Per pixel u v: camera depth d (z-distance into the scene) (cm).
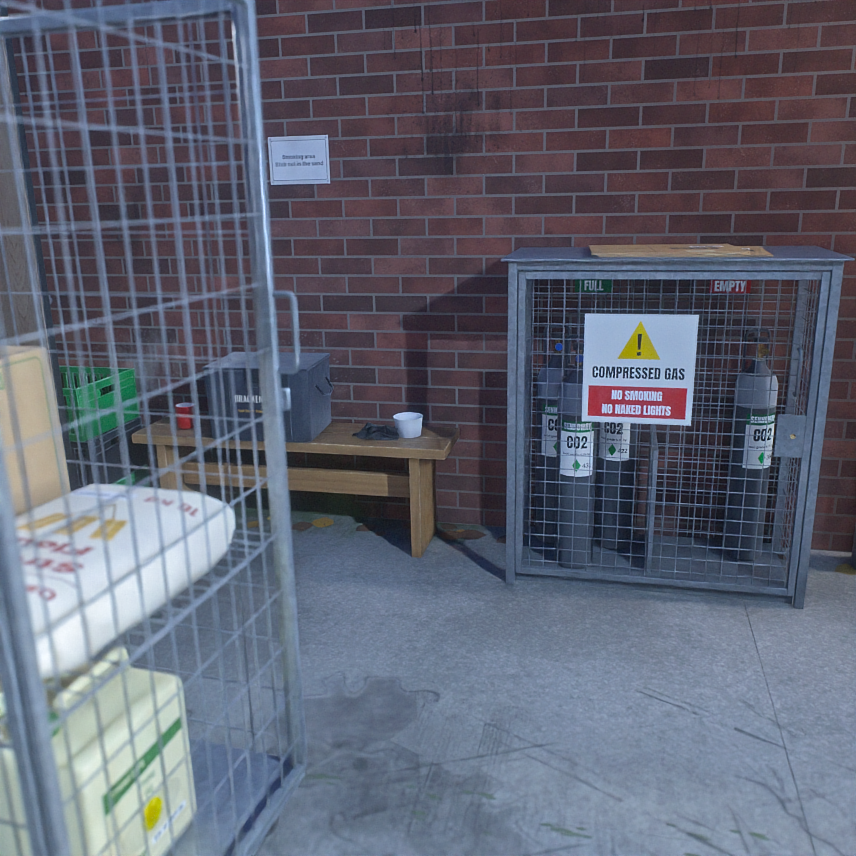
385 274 331.2
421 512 318.4
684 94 288.8
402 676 243.8
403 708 228.7
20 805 137.9
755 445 291.3
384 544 335.1
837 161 283.5
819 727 216.9
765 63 280.5
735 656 250.3
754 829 183.2
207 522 149.7
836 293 248.2
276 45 316.7
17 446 95.3
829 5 271.7
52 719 139.1
